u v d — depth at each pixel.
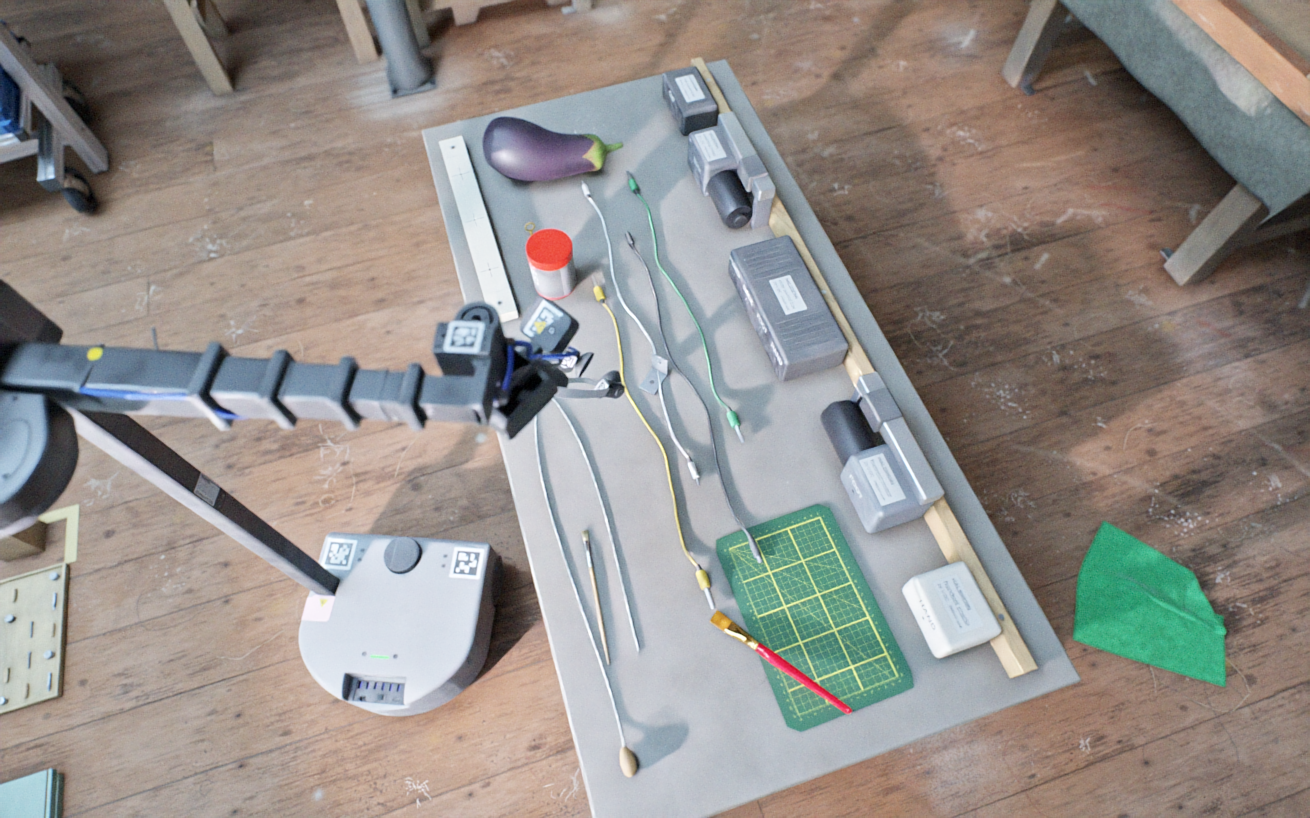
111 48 2.532
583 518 1.083
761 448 1.129
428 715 1.489
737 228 1.339
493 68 2.430
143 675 1.540
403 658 1.386
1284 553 1.599
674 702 0.960
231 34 2.551
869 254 2.018
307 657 1.392
